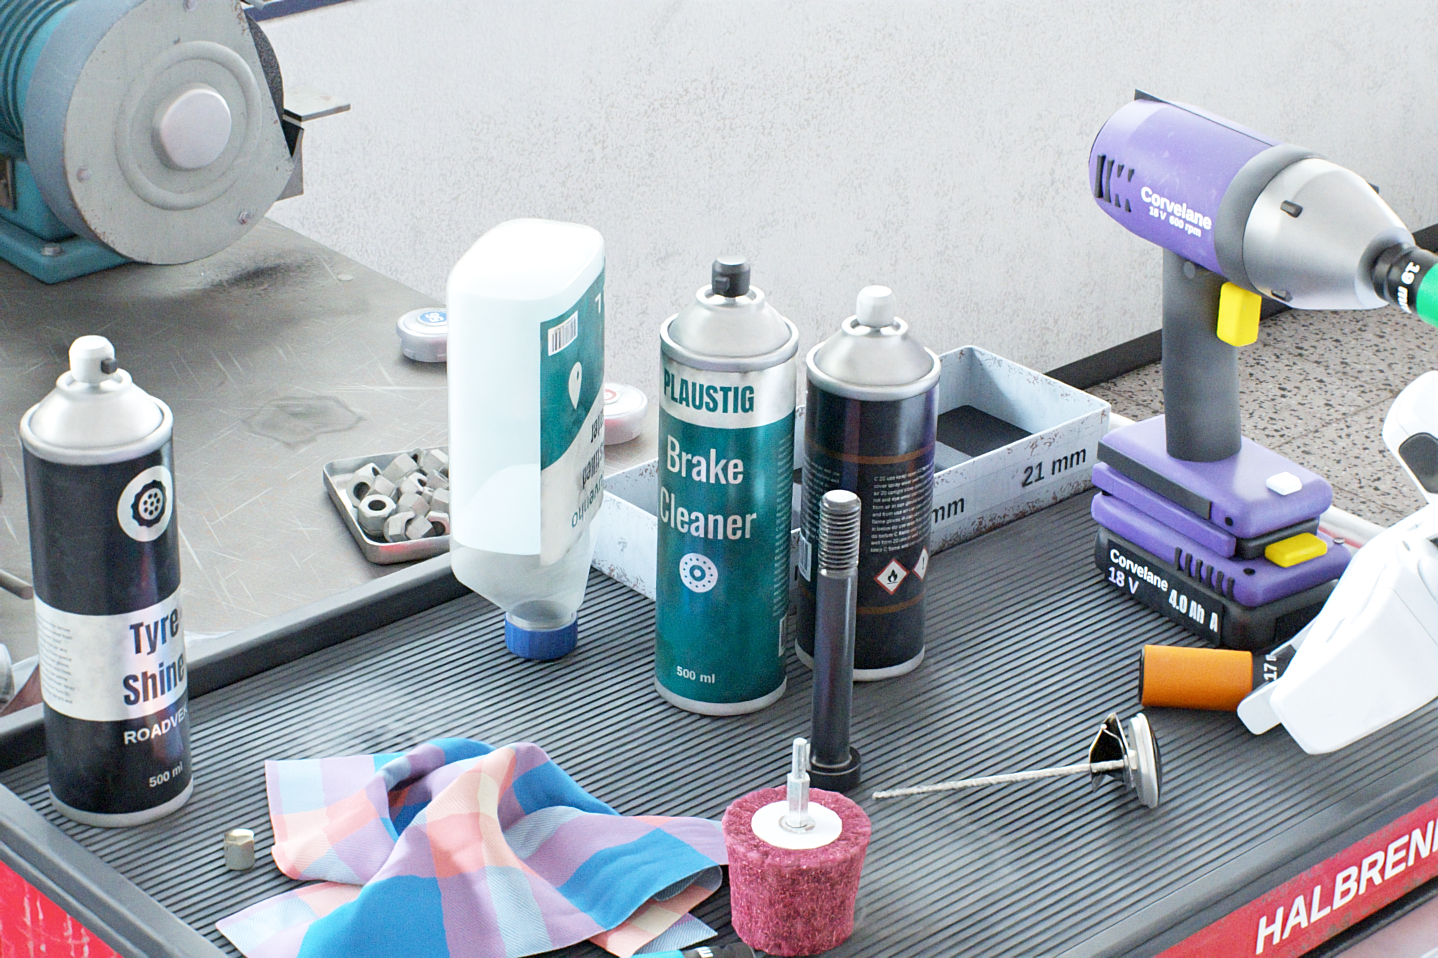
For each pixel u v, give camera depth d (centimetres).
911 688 163.2
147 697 146.9
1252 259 158.6
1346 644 148.5
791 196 384.2
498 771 144.5
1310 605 167.8
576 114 355.5
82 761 147.8
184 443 217.4
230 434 218.9
